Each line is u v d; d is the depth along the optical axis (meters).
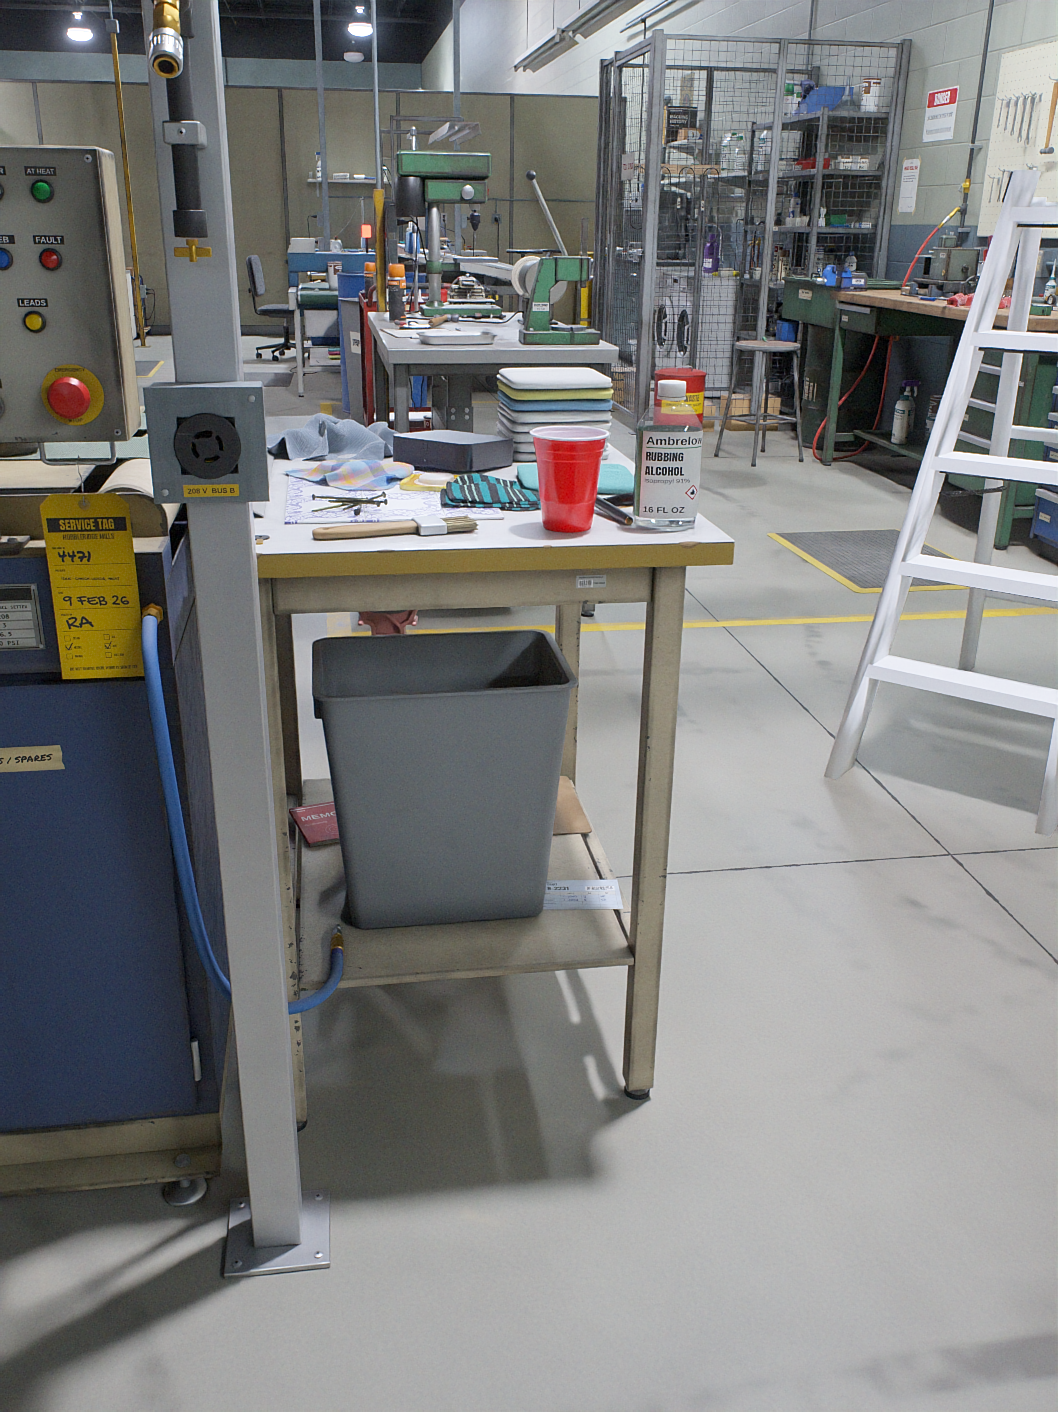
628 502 1.611
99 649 1.349
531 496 1.654
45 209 1.167
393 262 4.954
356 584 1.492
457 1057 1.933
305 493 1.696
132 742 1.418
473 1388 1.385
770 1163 1.724
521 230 13.700
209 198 1.105
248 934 1.388
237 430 1.131
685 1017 2.038
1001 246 2.748
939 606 4.259
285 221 13.286
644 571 1.544
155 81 1.064
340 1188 1.668
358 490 1.720
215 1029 1.650
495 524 1.555
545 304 3.779
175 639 1.427
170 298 1.130
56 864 1.460
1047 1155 1.746
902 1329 1.467
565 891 1.918
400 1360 1.418
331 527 1.479
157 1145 1.654
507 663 1.904
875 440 6.391
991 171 6.199
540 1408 1.363
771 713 3.307
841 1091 1.869
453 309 4.804
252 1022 1.432
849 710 2.906
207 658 1.262
